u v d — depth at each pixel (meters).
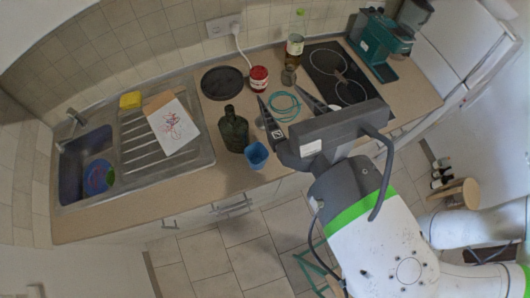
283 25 0.831
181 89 0.825
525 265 0.106
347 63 0.887
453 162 1.339
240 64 0.880
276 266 1.322
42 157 0.634
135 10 0.528
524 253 0.127
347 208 0.200
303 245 1.383
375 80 0.854
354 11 0.852
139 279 1.060
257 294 1.235
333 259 1.330
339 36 0.982
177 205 0.631
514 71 0.572
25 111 0.554
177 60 0.800
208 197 0.644
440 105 0.810
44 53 0.445
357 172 0.212
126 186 0.650
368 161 0.226
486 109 0.901
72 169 0.767
